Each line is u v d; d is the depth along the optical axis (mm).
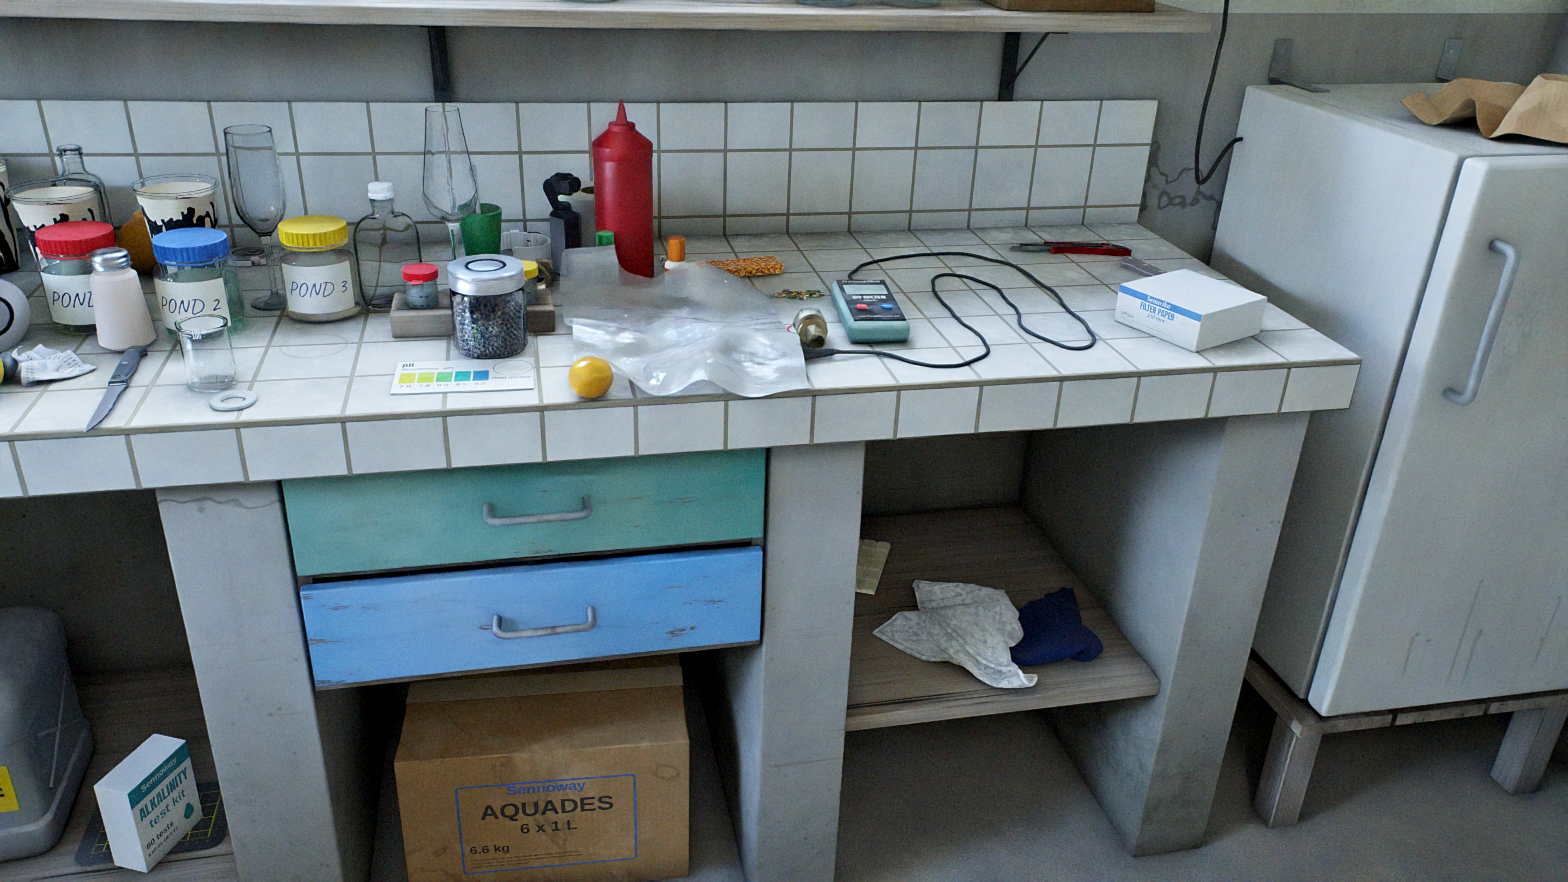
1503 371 1594
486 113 1704
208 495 1287
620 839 1751
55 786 1638
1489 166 1452
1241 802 2000
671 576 1452
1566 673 1890
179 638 1969
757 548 1473
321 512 1315
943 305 1607
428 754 1648
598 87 1731
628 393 1317
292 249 1423
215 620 1353
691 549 1695
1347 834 1946
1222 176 2018
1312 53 1955
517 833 1716
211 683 1387
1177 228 2042
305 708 1429
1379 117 1689
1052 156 1923
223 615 1353
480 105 1697
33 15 1370
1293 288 1812
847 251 1809
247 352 1375
